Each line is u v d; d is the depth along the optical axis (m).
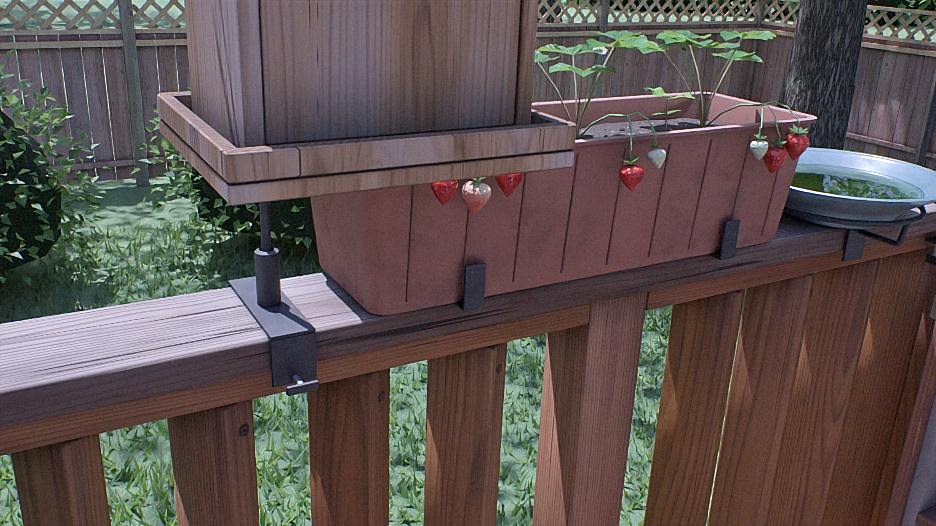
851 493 1.544
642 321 1.070
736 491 1.372
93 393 0.721
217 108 0.520
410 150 0.497
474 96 0.541
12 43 6.102
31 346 0.754
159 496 3.097
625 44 0.853
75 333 0.781
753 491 1.357
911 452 1.347
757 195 1.037
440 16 0.511
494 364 0.968
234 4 0.454
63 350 0.749
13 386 0.689
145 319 0.815
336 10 0.478
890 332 1.429
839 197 1.069
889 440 1.482
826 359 1.366
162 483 3.129
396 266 0.812
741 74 9.893
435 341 0.917
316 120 0.493
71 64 6.369
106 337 0.776
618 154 0.896
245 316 0.830
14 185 4.371
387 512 0.980
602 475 1.128
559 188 0.874
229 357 0.773
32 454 0.776
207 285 4.994
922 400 1.317
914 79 8.234
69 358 0.736
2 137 4.379
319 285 0.910
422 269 0.829
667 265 1.024
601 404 1.082
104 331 0.787
